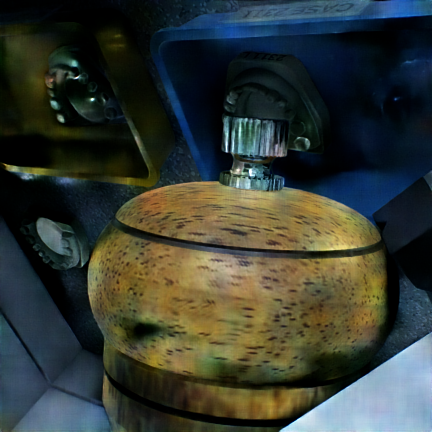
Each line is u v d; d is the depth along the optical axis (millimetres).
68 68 534
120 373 106
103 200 677
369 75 425
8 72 622
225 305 93
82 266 785
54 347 889
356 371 107
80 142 622
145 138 519
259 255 95
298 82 441
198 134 488
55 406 876
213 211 100
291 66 439
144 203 107
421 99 416
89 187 676
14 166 639
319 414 70
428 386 62
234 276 93
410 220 104
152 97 531
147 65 528
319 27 375
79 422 843
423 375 63
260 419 98
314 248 97
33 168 623
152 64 525
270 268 94
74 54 537
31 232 755
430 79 404
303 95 445
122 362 105
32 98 627
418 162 446
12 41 591
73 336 912
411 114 426
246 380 96
